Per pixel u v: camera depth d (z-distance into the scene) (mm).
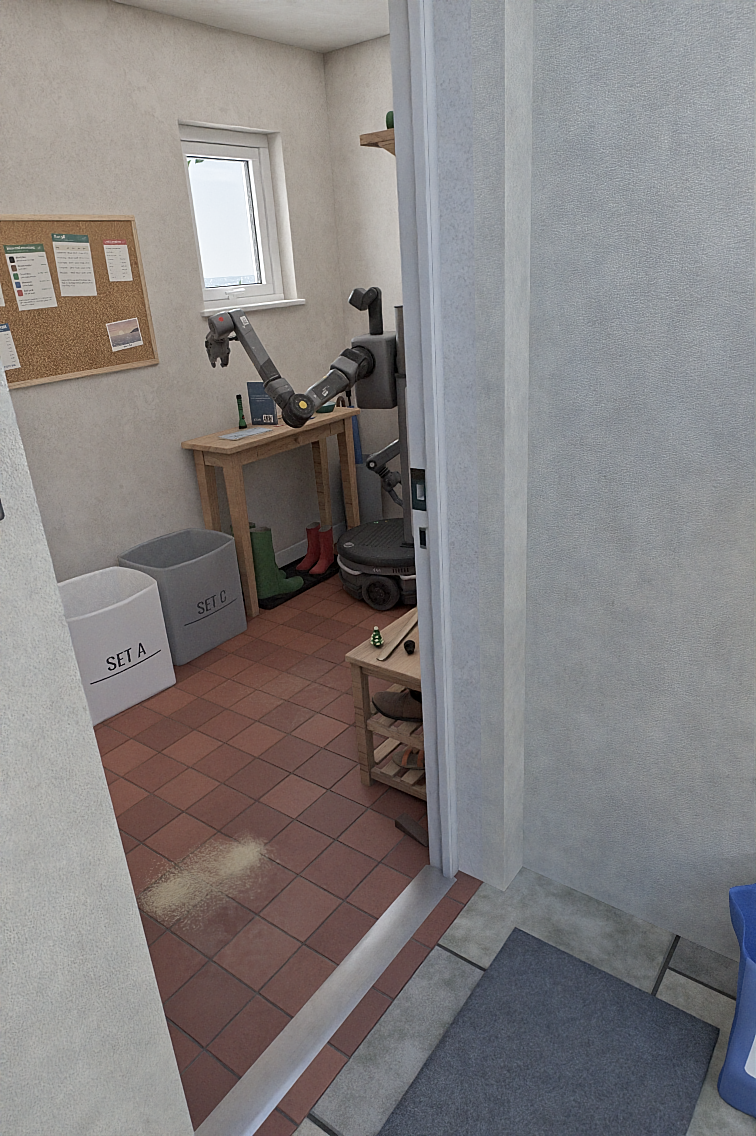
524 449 1500
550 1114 1361
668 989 1584
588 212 1287
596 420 1406
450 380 1449
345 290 3925
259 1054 1512
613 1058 1447
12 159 2512
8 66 2450
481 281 1341
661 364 1302
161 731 2614
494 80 1210
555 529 1536
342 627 3270
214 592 3079
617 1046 1468
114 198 2829
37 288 2644
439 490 1515
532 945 1694
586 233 1301
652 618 1476
